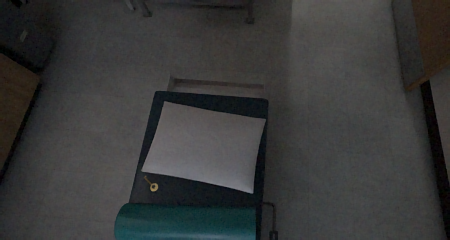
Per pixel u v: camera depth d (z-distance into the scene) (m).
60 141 1.767
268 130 1.788
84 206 1.615
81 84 1.924
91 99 1.880
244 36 2.073
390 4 2.184
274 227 1.420
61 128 1.801
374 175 1.675
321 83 1.917
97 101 1.874
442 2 1.557
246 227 0.934
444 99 1.654
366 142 1.754
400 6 2.030
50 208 1.612
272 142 1.757
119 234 0.941
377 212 1.594
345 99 1.870
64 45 2.050
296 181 1.663
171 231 0.932
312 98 1.874
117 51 2.028
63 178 1.677
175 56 2.008
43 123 1.815
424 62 1.683
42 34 1.938
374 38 2.060
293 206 1.609
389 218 1.581
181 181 1.064
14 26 1.704
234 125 1.050
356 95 1.881
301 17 2.139
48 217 1.593
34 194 1.642
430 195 1.628
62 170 1.696
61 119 1.825
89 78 1.942
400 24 2.009
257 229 0.999
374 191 1.639
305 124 1.802
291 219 1.582
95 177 1.679
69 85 1.922
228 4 1.946
